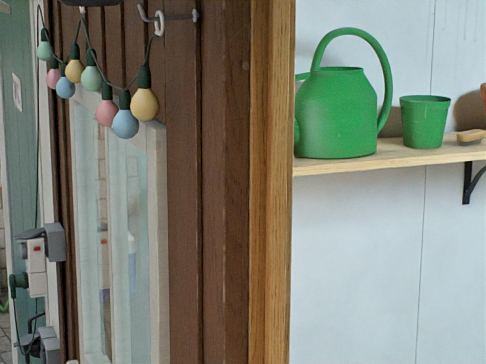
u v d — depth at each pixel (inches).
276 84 36.79
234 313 39.15
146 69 42.52
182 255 46.00
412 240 96.42
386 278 96.33
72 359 82.48
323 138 81.16
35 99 90.70
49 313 95.22
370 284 95.77
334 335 95.60
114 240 60.77
